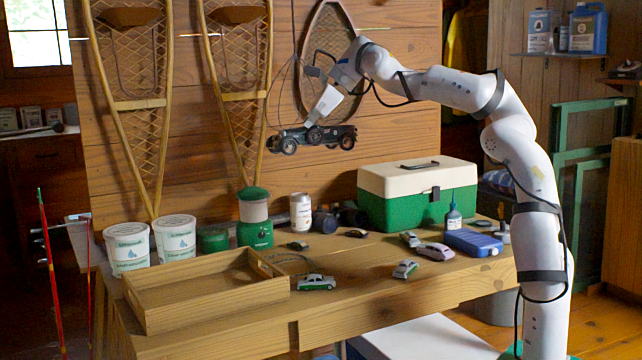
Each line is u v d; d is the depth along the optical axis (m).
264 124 1.819
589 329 2.758
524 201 1.300
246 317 1.350
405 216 1.878
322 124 1.863
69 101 3.641
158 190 1.694
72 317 3.061
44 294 3.351
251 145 1.819
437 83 1.363
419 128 2.141
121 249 1.564
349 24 1.917
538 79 3.766
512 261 1.654
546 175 1.275
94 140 1.650
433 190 1.886
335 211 1.975
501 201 3.637
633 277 2.914
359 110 1.982
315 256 1.704
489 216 3.752
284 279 1.417
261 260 1.544
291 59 1.866
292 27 1.847
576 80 3.513
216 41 1.749
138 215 1.746
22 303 3.245
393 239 1.819
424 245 1.690
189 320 1.319
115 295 1.491
